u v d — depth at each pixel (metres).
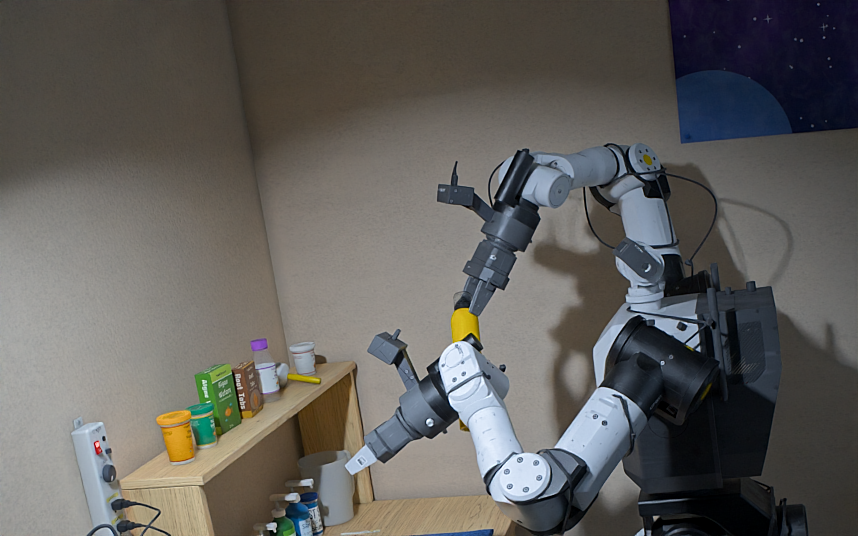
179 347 2.122
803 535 1.807
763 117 2.125
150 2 2.071
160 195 2.079
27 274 1.669
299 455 2.663
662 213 2.024
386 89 2.352
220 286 2.306
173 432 1.879
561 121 2.258
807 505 2.352
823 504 2.340
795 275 2.207
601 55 2.188
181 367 2.126
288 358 2.632
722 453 1.764
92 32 1.869
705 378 1.561
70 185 1.790
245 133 2.466
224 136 2.360
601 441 1.563
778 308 2.240
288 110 2.436
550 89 2.244
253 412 2.167
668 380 1.585
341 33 2.342
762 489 1.904
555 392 2.454
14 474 1.616
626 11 2.144
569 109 2.245
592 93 2.219
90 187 1.848
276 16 2.373
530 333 2.429
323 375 2.450
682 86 2.155
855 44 2.023
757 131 2.138
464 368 1.703
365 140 2.404
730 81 2.122
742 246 2.223
